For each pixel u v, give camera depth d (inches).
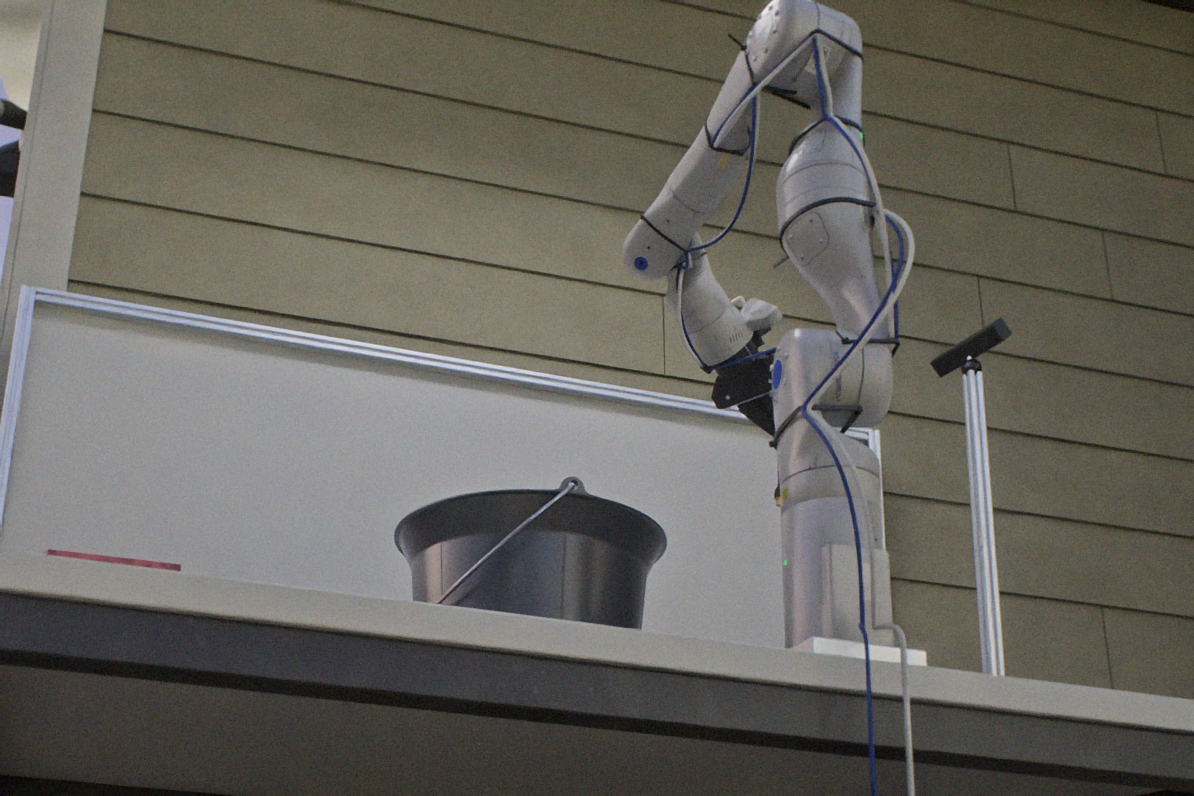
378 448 80.19
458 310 87.14
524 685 43.34
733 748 55.02
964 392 76.76
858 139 55.38
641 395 85.12
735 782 61.49
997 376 96.00
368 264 86.65
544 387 83.85
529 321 88.16
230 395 78.69
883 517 87.13
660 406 85.63
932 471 92.36
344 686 41.83
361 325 85.09
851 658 46.24
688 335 70.45
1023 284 98.82
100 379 76.92
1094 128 104.65
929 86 101.89
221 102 87.22
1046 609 91.67
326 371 80.67
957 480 92.61
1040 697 47.78
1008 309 97.85
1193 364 100.42
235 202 85.43
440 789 66.29
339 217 86.90
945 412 93.86
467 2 93.91
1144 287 101.34
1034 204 100.97
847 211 53.38
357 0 91.69
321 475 78.80
